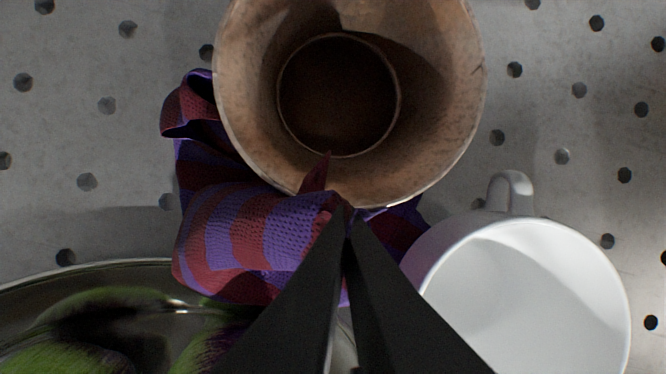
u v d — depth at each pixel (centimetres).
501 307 26.8
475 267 26.7
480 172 27.3
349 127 26.0
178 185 24.7
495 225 18.8
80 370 20.3
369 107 25.6
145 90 24.8
